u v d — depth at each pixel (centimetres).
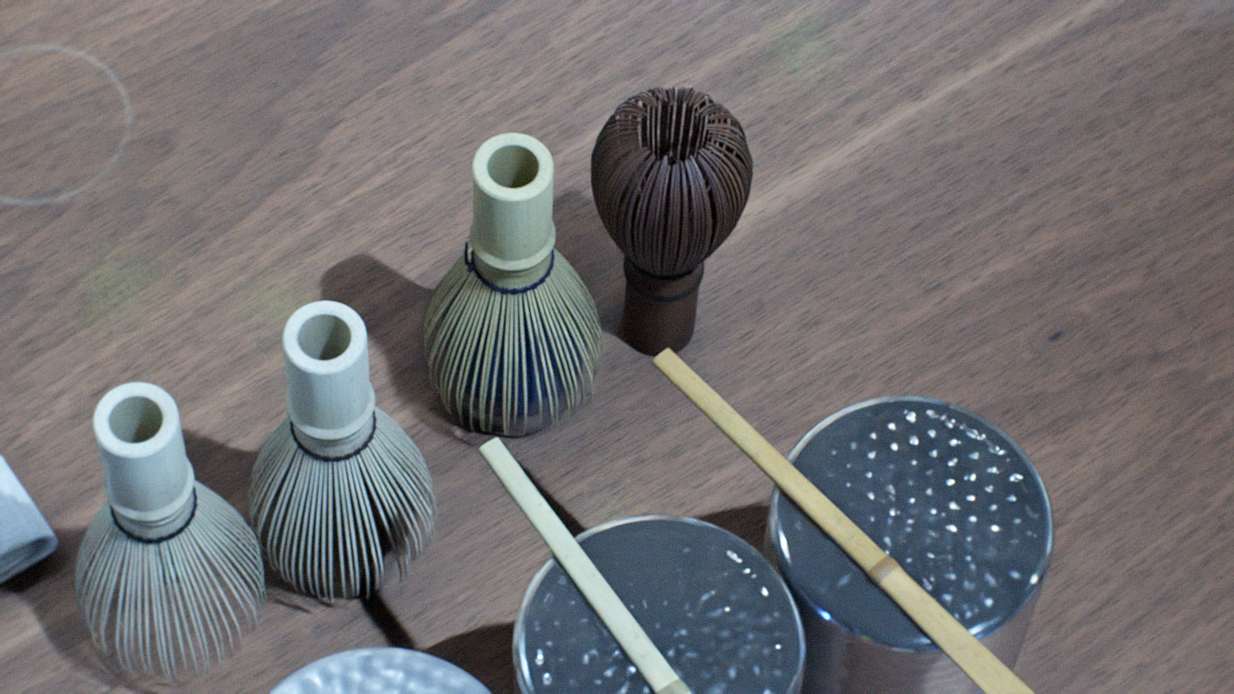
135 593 94.4
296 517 90.8
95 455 96.7
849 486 84.3
